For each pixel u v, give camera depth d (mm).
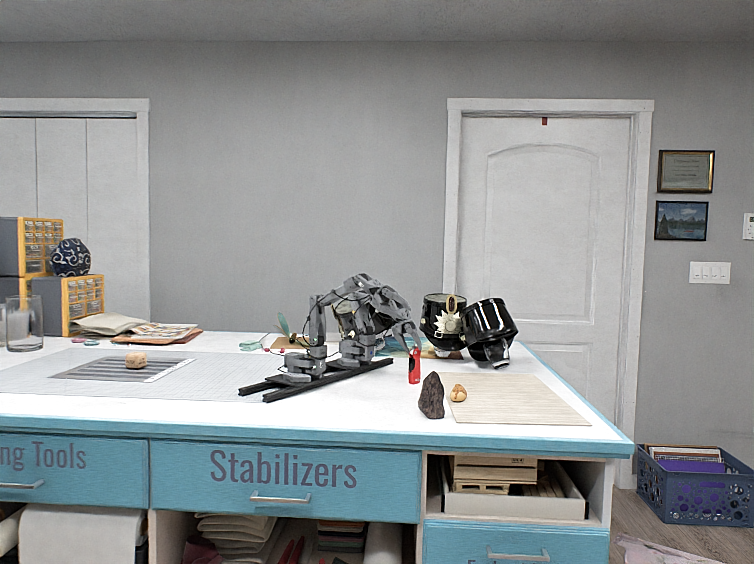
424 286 3052
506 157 3053
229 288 3122
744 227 2918
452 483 1389
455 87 2967
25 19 2774
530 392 1631
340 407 1460
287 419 1354
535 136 3034
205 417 1355
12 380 1639
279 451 1311
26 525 1381
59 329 2345
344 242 3063
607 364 3095
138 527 1381
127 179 3128
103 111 3090
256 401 1486
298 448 1310
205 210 3099
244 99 3043
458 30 2804
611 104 2905
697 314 2969
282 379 1619
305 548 1591
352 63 2993
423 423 1346
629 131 2993
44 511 1397
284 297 3105
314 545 1644
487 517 1317
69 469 1348
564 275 3078
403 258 3048
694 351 2984
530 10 2542
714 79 2881
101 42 3071
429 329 2033
